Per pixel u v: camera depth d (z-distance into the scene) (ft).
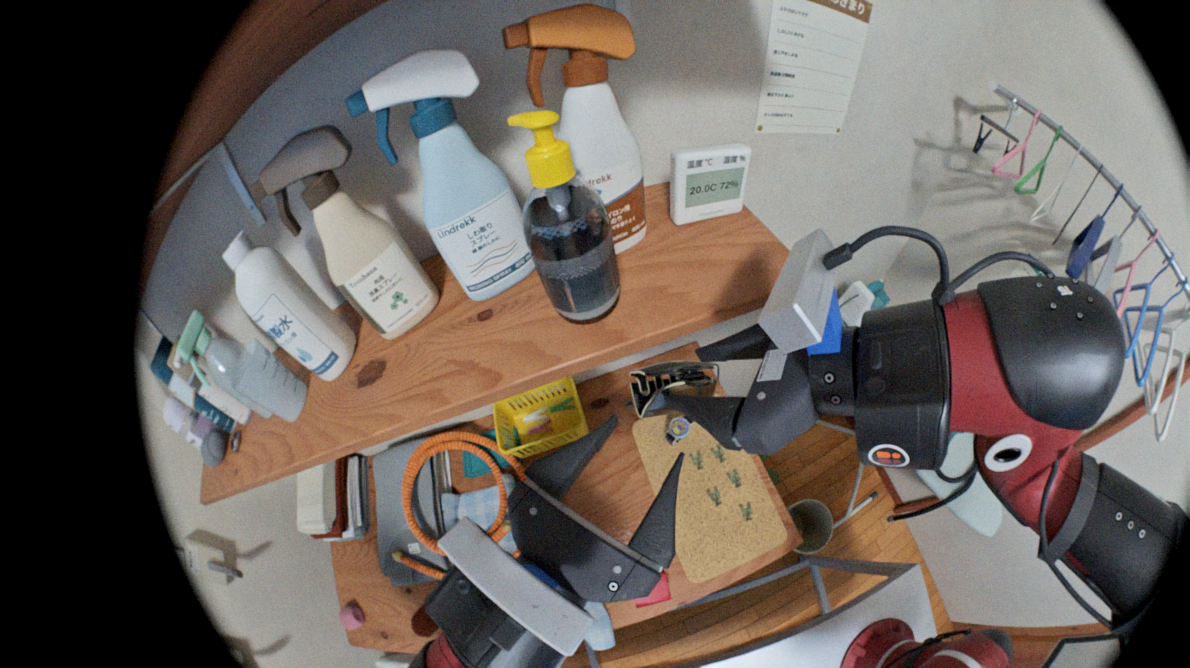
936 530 3.058
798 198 1.691
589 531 0.625
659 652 2.848
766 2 0.712
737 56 0.897
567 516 0.641
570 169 0.532
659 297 0.886
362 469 1.651
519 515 0.617
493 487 1.802
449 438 1.733
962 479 1.782
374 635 0.906
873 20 0.797
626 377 2.340
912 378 0.412
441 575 1.189
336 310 0.867
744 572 1.571
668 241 1.032
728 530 1.719
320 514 1.004
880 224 2.300
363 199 0.691
